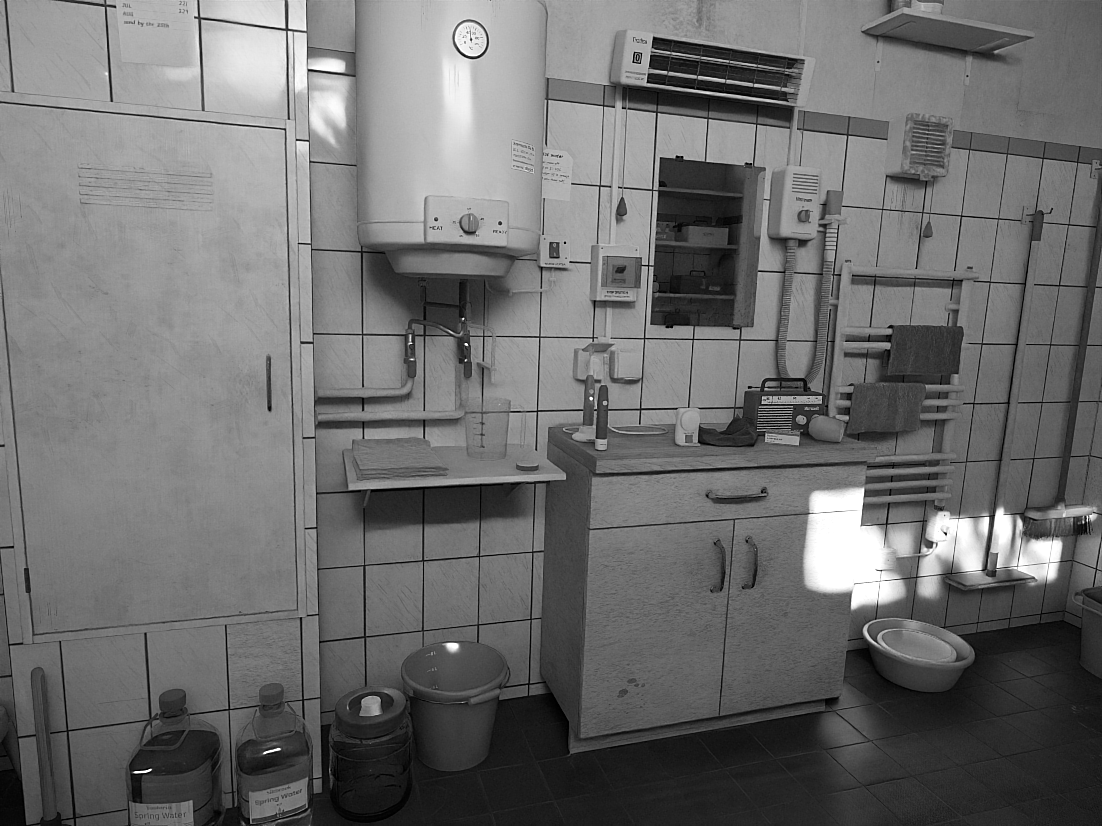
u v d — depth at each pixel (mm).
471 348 1960
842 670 2089
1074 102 2442
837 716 2150
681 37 1991
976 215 2397
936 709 2206
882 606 2561
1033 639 2692
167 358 1484
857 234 2270
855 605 2523
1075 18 2384
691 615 1899
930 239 2357
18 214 1366
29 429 1431
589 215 1997
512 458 1862
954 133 2316
